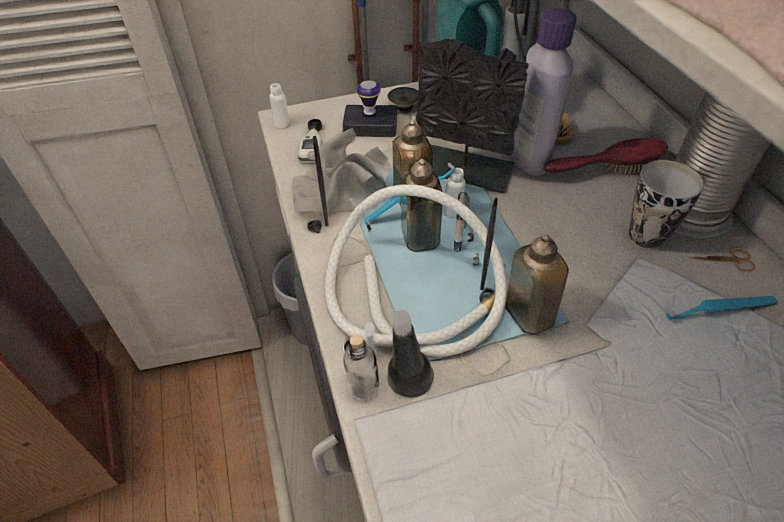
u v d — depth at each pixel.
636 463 0.639
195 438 1.621
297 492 1.512
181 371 1.771
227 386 1.731
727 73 0.321
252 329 1.731
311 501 1.495
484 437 0.665
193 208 1.353
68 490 1.464
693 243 0.868
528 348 0.750
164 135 1.199
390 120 1.061
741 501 0.609
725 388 0.698
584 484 0.625
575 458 0.645
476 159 1.006
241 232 1.616
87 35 1.026
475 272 0.835
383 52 1.373
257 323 1.863
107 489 1.530
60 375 1.343
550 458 0.646
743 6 0.355
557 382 0.711
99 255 1.405
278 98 1.051
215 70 1.284
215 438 1.620
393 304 0.799
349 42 1.330
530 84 0.885
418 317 0.783
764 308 0.783
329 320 0.789
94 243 1.376
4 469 1.307
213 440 1.616
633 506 0.608
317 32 1.290
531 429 0.670
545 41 0.834
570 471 0.635
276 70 1.326
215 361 1.792
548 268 0.686
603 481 0.627
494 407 0.690
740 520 0.596
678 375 0.712
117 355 1.817
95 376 1.611
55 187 1.235
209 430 1.636
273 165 1.024
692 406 0.684
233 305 1.633
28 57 1.032
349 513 1.472
